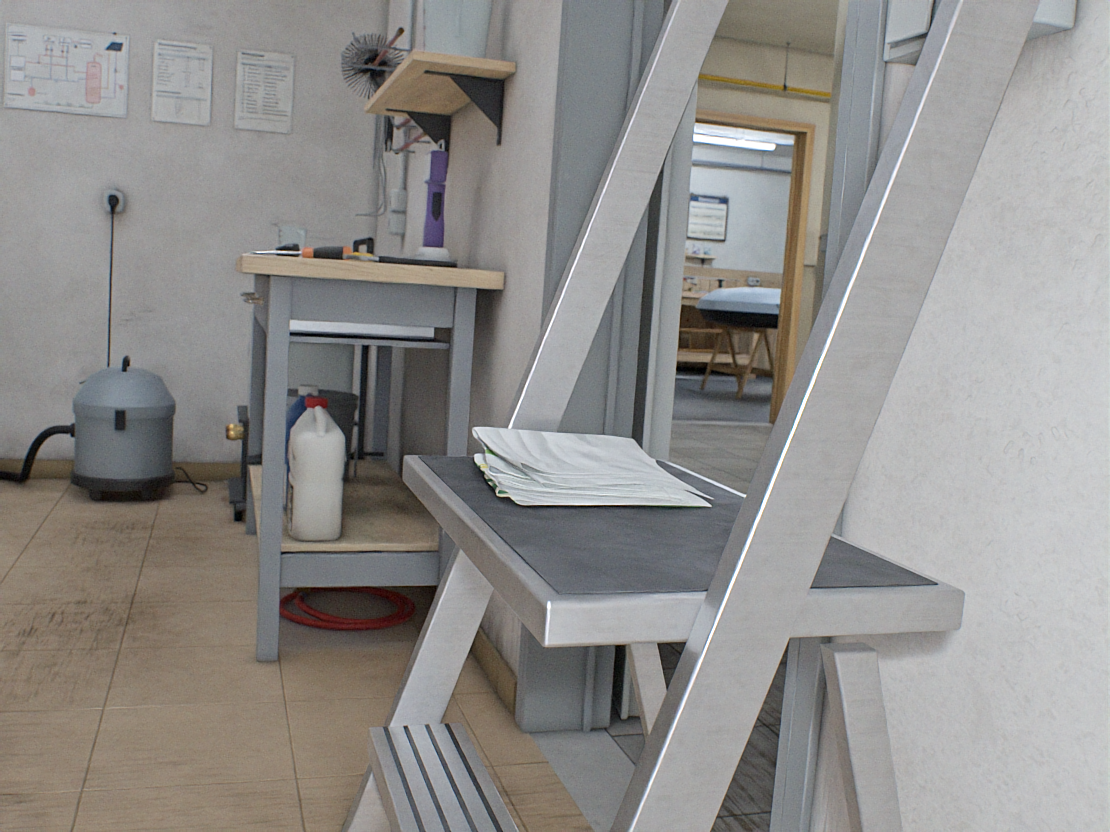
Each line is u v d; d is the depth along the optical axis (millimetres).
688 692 489
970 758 834
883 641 951
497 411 2307
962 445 859
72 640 2308
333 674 2228
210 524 3451
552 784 1798
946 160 493
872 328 493
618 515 676
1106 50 724
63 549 3026
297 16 4043
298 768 1789
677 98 892
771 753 1980
